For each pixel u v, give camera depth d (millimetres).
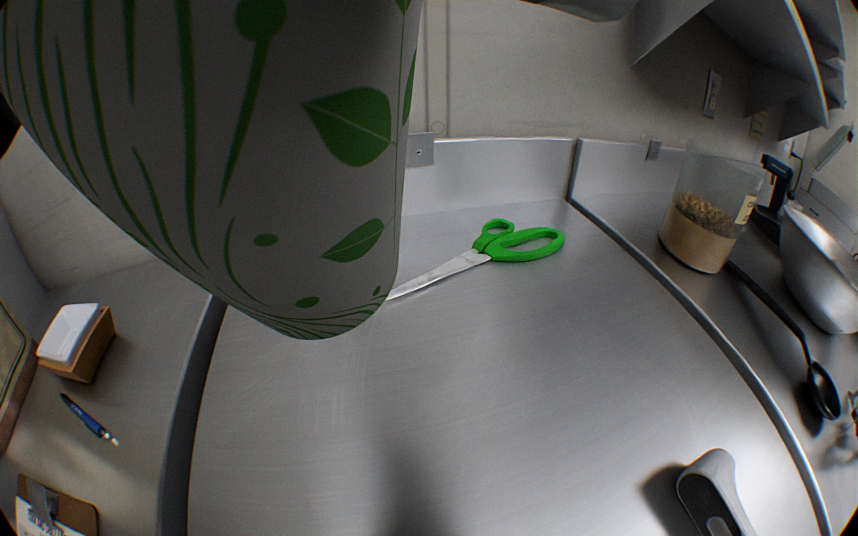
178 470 133
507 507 126
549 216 391
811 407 87
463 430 169
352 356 217
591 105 369
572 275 289
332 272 50
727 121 443
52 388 118
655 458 130
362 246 52
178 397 171
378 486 139
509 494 132
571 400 179
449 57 296
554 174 413
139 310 242
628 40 307
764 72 306
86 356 147
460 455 155
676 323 223
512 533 112
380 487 138
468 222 377
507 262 309
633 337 218
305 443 158
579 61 323
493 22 276
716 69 348
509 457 152
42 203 182
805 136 638
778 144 573
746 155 543
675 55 326
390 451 158
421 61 293
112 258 301
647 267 310
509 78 326
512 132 374
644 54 295
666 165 458
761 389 140
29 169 138
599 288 271
